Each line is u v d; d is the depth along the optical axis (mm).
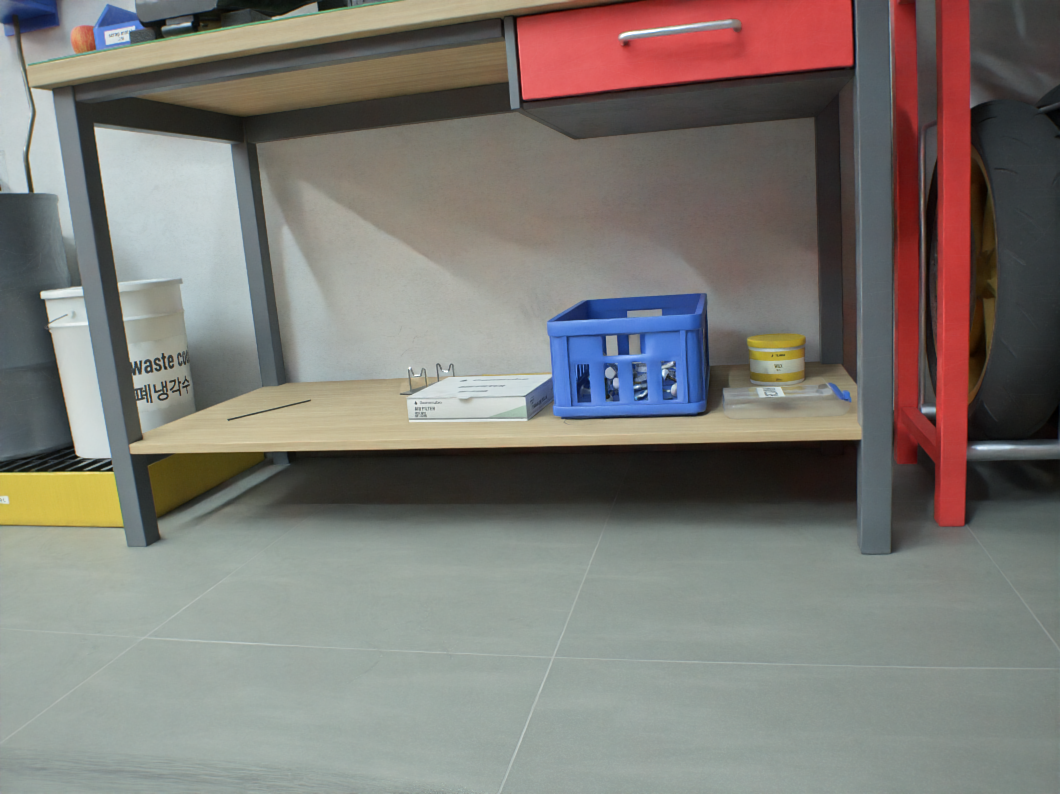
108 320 1524
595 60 1245
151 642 1201
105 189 2185
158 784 868
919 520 1426
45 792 863
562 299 1978
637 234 1910
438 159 1975
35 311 1902
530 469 1930
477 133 1942
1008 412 1316
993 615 1078
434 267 2031
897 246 1658
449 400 1534
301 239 2091
